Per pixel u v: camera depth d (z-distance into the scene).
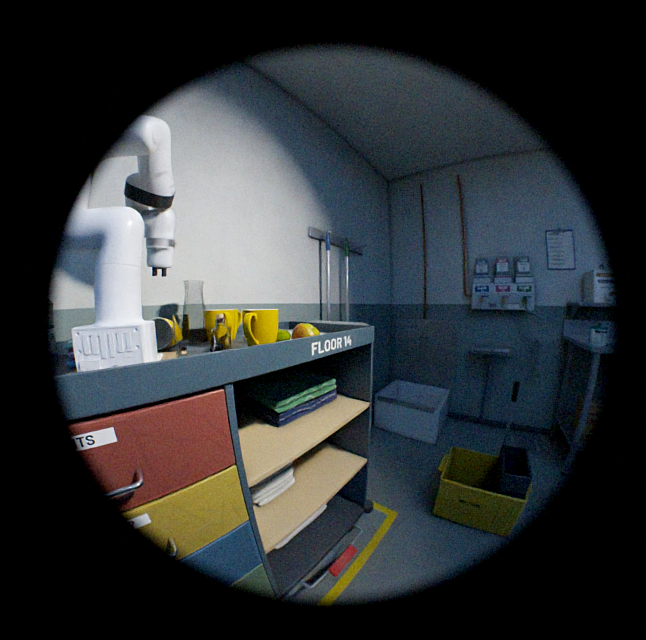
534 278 1.365
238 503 0.351
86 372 0.185
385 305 2.075
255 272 0.958
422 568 0.593
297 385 0.711
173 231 0.479
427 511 0.897
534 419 1.391
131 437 0.223
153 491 0.235
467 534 0.712
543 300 1.336
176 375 0.277
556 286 1.262
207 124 0.679
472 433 1.557
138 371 0.236
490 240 1.548
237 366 0.357
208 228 0.768
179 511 0.261
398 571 0.596
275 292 1.055
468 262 1.684
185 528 0.262
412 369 2.074
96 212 0.235
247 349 0.371
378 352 2.003
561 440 1.193
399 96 0.986
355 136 1.404
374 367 1.955
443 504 0.829
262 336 0.480
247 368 0.372
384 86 0.920
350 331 0.630
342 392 0.849
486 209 1.530
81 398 0.176
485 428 1.598
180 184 0.655
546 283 1.310
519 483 0.646
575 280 1.163
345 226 1.494
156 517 0.229
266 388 0.691
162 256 0.473
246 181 0.872
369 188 1.755
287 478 0.623
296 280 1.160
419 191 1.873
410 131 1.302
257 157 0.896
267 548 0.410
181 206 0.673
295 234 1.133
